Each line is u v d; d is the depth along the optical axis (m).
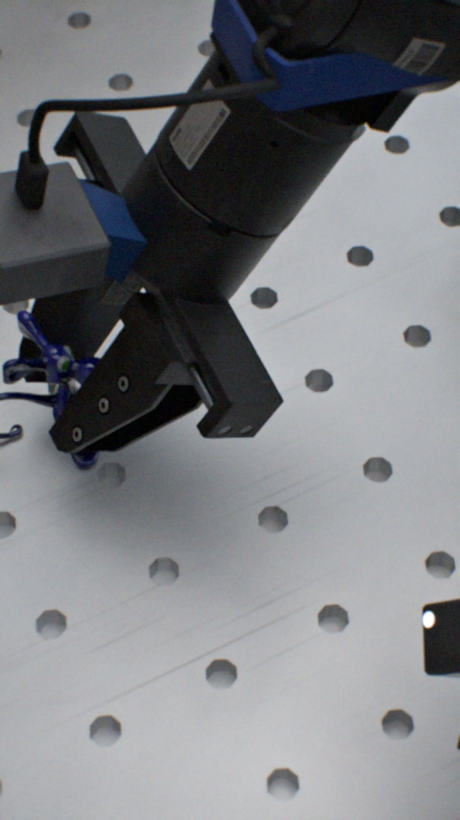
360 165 0.730
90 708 0.588
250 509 0.633
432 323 0.681
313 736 0.581
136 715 0.586
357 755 0.576
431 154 0.733
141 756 0.577
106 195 0.546
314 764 0.575
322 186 0.723
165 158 0.533
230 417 0.539
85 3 0.790
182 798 0.568
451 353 0.672
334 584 0.614
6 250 0.507
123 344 0.579
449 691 0.589
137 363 0.572
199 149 0.520
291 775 0.578
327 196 0.720
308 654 0.598
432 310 0.684
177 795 0.569
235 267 0.550
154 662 0.597
